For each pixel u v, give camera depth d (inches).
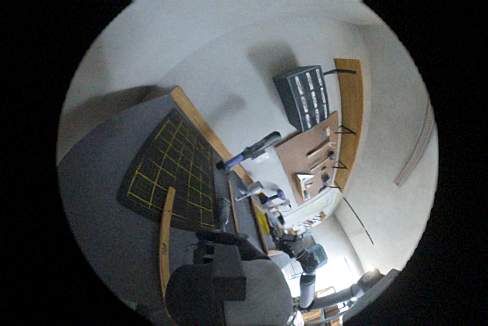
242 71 17.97
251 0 4.37
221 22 8.15
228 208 14.58
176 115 15.73
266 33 13.43
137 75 7.51
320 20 9.79
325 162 38.77
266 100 22.39
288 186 43.16
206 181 15.46
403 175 15.51
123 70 4.39
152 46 5.15
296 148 30.86
